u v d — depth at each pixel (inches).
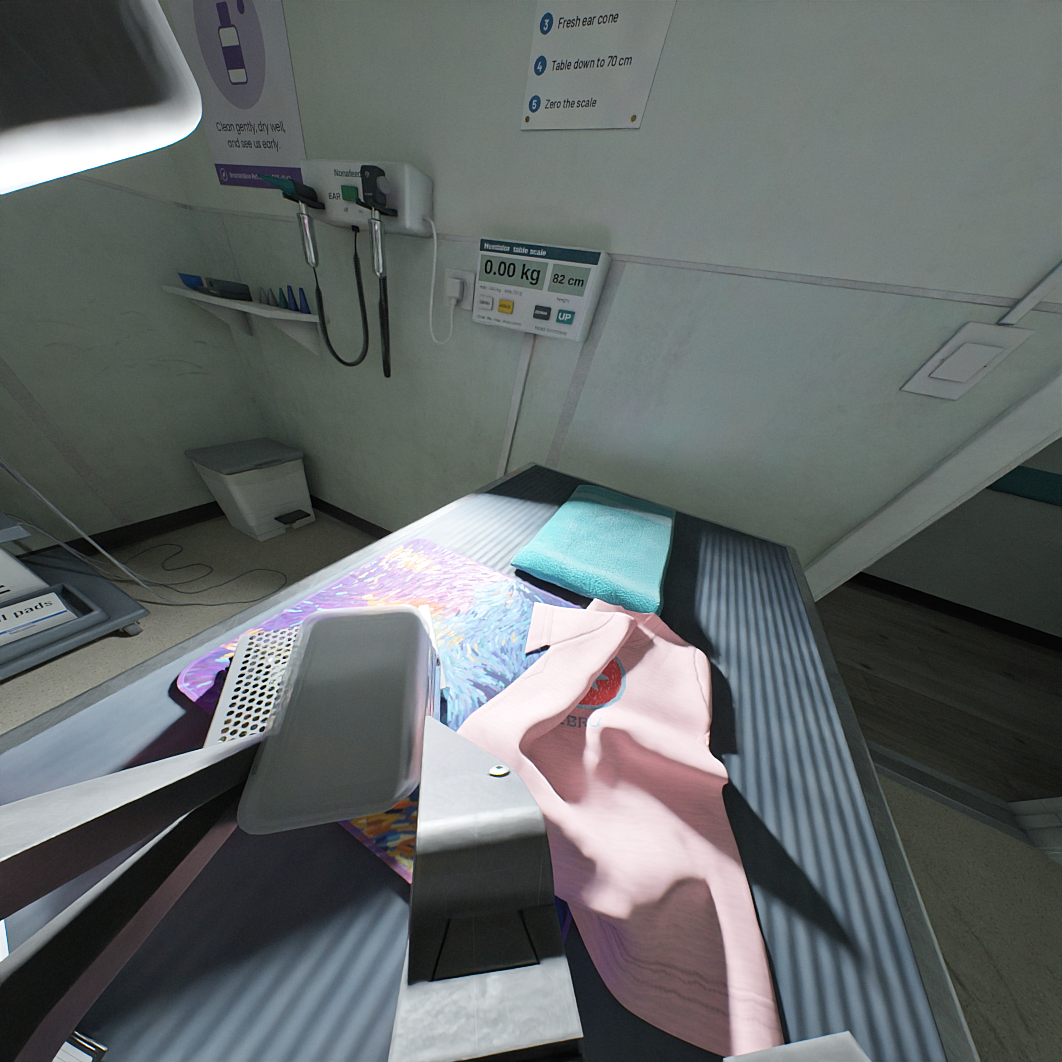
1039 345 17.74
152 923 2.49
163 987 5.91
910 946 7.88
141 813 2.35
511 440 35.73
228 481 45.88
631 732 10.32
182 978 6.01
